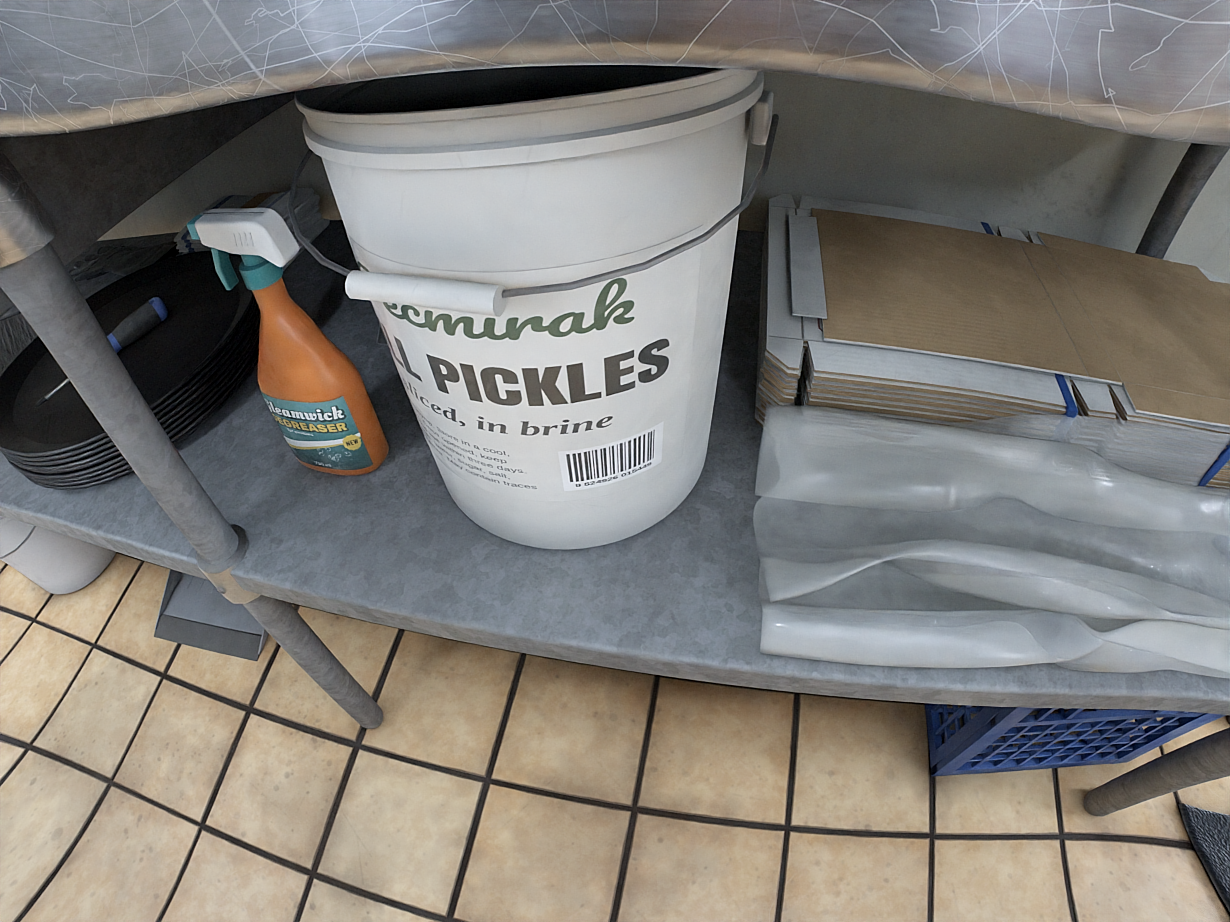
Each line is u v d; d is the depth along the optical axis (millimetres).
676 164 309
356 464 583
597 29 124
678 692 883
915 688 441
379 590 513
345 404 533
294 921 658
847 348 561
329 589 514
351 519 564
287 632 629
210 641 938
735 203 381
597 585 511
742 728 841
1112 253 689
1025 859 670
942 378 531
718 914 674
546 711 870
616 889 704
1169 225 675
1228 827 655
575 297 343
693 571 516
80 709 841
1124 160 713
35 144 369
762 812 761
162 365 648
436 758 823
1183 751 550
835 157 836
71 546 948
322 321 782
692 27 120
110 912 648
